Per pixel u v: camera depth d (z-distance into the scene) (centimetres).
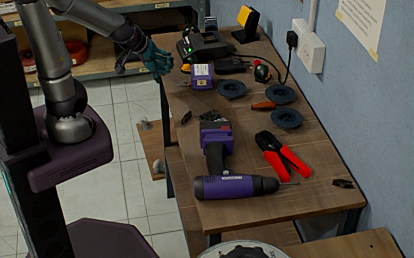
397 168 116.6
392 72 113.1
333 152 146.4
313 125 155.7
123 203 244.4
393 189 119.6
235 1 240.6
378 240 119.3
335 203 131.5
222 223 126.9
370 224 133.8
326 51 147.4
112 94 311.9
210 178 130.4
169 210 241.0
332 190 135.0
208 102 164.8
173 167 217.4
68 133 139.9
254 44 192.3
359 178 137.3
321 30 148.7
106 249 191.6
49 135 143.3
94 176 258.3
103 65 313.0
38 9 117.2
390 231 123.3
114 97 309.5
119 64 147.3
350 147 140.5
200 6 295.9
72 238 195.5
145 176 258.3
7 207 241.9
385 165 122.1
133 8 288.6
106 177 257.8
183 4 293.5
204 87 166.9
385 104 118.3
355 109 134.3
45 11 118.8
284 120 153.9
